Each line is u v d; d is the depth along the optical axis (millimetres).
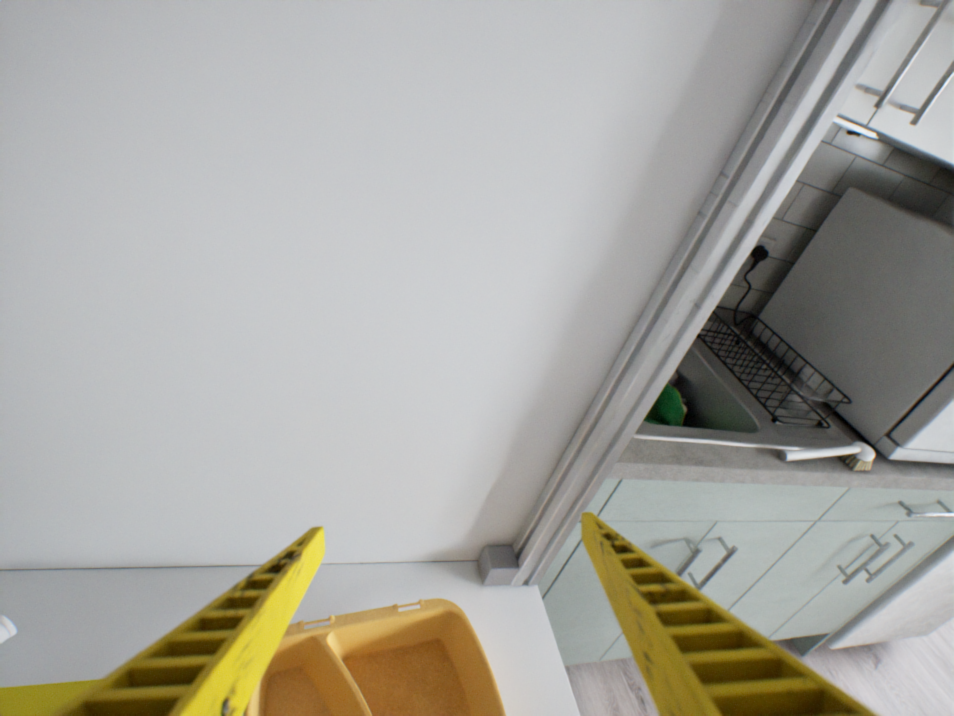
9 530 504
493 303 482
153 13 306
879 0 370
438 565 699
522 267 467
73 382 430
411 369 504
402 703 552
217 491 538
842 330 1270
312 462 545
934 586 1663
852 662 1880
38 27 298
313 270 423
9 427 440
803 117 400
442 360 507
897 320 1160
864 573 1499
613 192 445
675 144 432
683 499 1023
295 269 419
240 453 515
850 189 1294
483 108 381
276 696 520
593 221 457
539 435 603
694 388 1280
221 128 349
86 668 490
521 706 590
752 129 430
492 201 424
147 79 324
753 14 386
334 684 524
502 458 612
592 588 1149
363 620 565
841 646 1801
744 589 1355
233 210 381
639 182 445
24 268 371
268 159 367
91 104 325
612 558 158
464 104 376
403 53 349
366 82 353
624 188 445
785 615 1543
